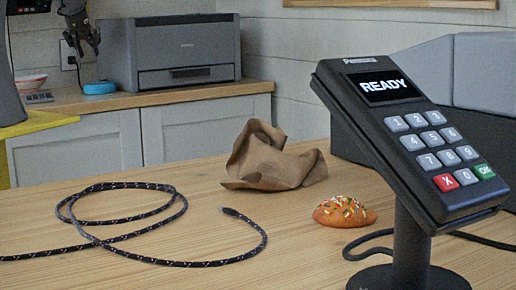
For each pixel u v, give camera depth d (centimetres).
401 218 47.8
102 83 203.4
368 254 54.0
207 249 61.5
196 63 208.0
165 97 196.5
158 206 75.1
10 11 190.1
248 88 212.3
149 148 198.9
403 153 43.7
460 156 45.4
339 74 49.3
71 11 181.5
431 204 41.4
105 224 68.4
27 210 73.9
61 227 67.9
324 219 67.1
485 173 44.1
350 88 48.1
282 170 81.4
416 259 47.9
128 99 189.9
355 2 175.3
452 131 47.1
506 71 66.8
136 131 195.4
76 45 193.2
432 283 50.7
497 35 67.8
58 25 219.4
